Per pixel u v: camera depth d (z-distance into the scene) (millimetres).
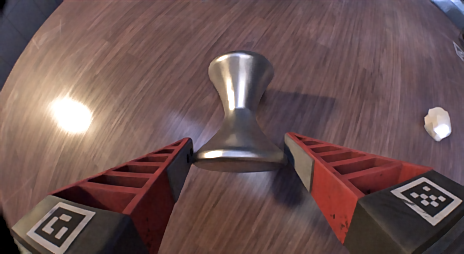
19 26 419
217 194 127
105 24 181
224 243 113
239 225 119
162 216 53
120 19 185
